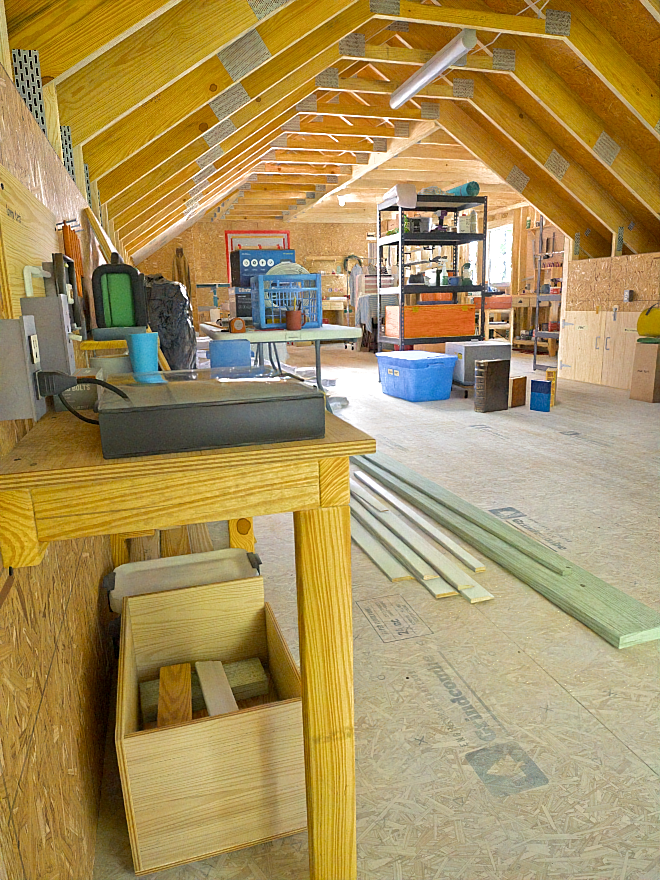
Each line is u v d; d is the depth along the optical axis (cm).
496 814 101.4
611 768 110.4
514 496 264.8
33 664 70.0
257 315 315.6
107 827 100.9
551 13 358.8
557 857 92.9
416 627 161.5
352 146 638.6
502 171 564.6
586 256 614.9
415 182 851.3
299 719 92.7
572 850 93.9
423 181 854.2
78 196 169.3
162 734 86.2
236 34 206.1
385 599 177.3
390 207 604.6
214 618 133.2
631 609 159.4
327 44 327.5
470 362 512.4
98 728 113.6
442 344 785.3
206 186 550.7
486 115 487.2
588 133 449.3
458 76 472.5
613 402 486.0
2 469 60.4
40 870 62.8
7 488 59.0
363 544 214.3
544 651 148.4
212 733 88.6
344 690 76.8
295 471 68.2
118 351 291.9
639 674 137.8
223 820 92.6
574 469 302.3
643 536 216.6
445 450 348.3
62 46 142.2
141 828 88.6
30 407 61.0
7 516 60.5
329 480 69.7
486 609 169.6
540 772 110.1
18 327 59.0
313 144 626.9
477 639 154.8
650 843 94.4
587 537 217.5
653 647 148.2
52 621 83.0
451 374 515.5
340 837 82.1
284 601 177.8
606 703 128.4
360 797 106.1
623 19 357.2
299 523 70.1
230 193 786.4
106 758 116.9
